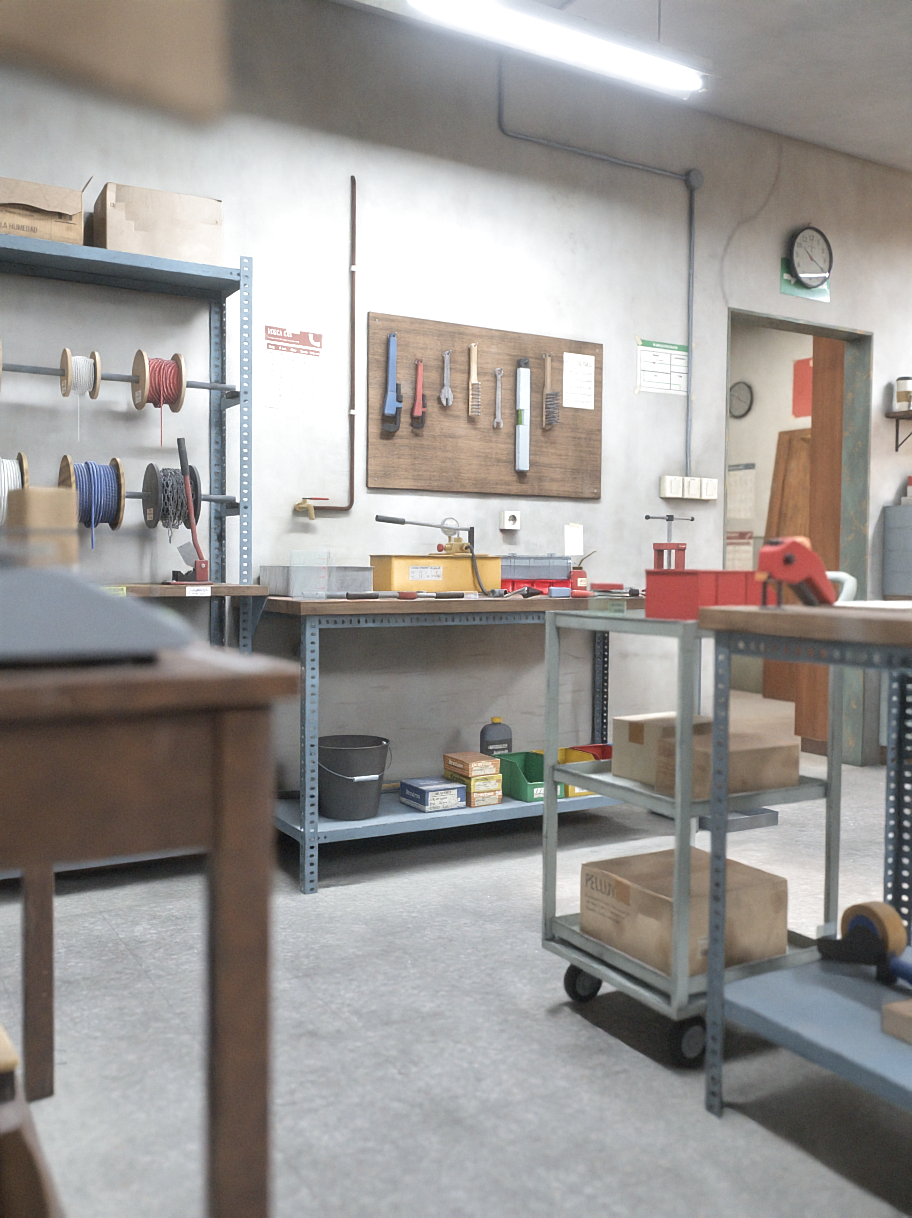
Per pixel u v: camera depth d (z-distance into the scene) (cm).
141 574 343.1
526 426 408.8
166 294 343.6
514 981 249.3
